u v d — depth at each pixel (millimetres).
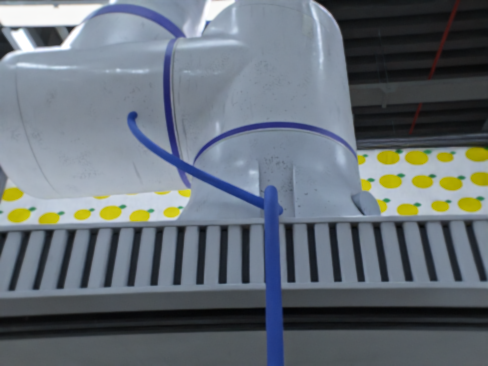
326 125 430
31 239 291
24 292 274
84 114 466
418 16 6470
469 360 524
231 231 289
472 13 6435
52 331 323
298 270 275
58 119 469
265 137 410
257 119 421
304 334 448
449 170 1865
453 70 7225
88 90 468
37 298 274
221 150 421
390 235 284
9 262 284
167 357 516
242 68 455
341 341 468
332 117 441
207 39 488
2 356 491
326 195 367
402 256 280
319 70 461
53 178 498
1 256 287
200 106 455
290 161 396
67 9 2436
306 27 482
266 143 406
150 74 465
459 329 321
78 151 476
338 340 465
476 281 269
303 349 494
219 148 424
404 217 288
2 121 475
